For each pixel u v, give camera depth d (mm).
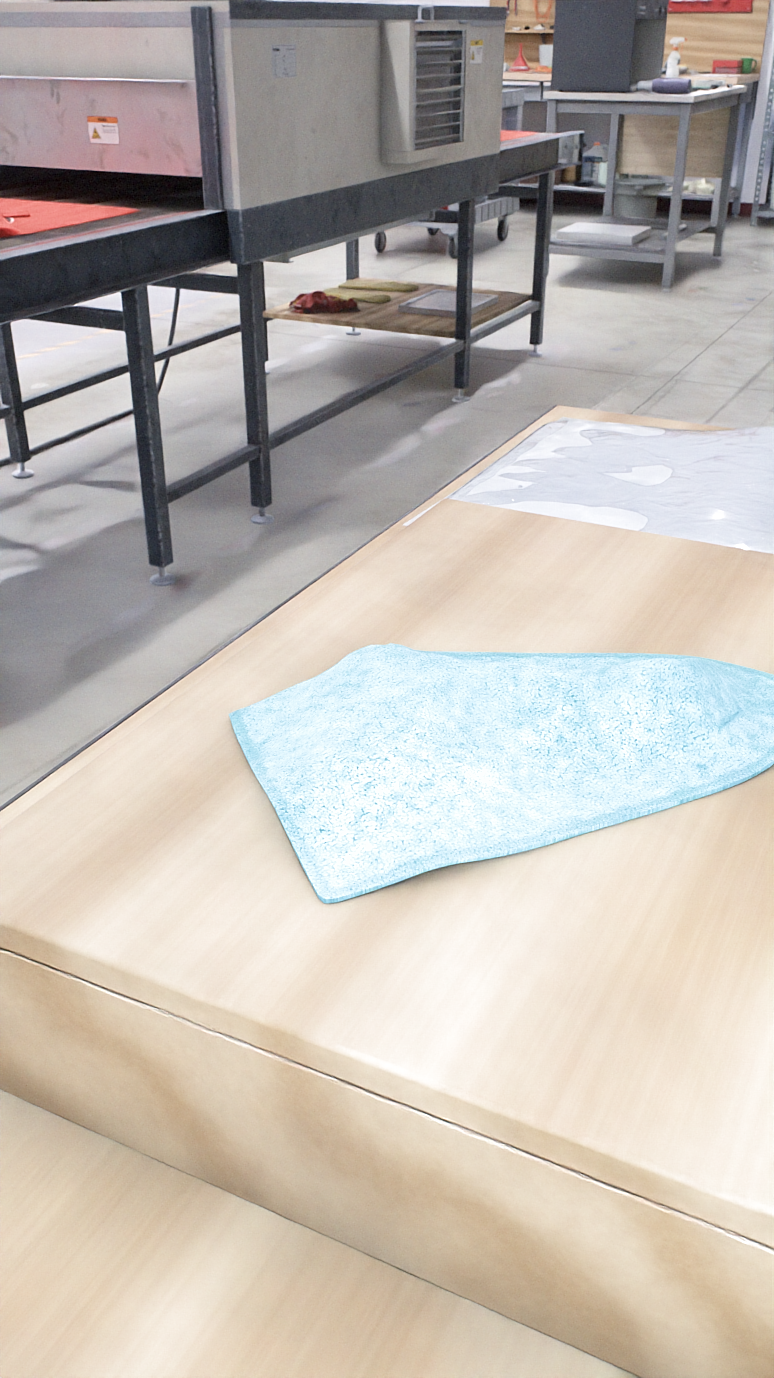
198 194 3313
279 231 2976
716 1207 269
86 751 571
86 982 342
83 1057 358
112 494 3512
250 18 2682
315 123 3015
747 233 7864
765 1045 304
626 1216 283
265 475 3250
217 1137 345
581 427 981
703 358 4940
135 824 388
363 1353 313
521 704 425
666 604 535
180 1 2656
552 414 1061
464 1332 318
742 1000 318
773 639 505
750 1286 275
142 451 2792
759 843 379
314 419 3435
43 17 2822
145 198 3054
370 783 382
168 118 2784
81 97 2861
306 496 3499
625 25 5695
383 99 3275
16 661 2595
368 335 5295
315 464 3752
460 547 593
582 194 8998
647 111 5818
